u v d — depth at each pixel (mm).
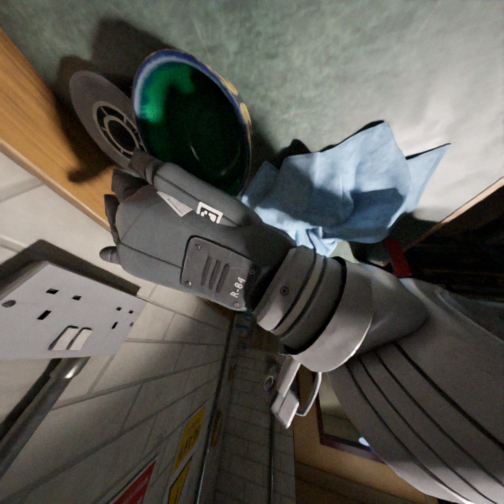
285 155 153
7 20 108
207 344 580
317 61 101
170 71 83
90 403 195
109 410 220
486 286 854
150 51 109
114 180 80
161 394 331
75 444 182
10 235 129
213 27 96
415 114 114
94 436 202
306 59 101
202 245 62
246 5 88
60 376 151
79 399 183
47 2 99
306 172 141
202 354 538
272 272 65
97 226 193
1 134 114
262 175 173
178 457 409
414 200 167
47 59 121
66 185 151
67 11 100
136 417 268
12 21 108
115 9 97
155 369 309
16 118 120
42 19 105
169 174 59
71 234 168
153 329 298
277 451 838
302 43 96
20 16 105
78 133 158
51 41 113
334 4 84
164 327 330
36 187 142
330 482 1557
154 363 305
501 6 77
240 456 843
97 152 176
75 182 158
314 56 99
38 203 143
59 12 101
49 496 161
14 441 125
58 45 114
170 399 365
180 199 63
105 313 181
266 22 92
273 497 745
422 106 110
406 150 133
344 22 88
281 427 895
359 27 88
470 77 97
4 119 115
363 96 111
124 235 65
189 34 100
